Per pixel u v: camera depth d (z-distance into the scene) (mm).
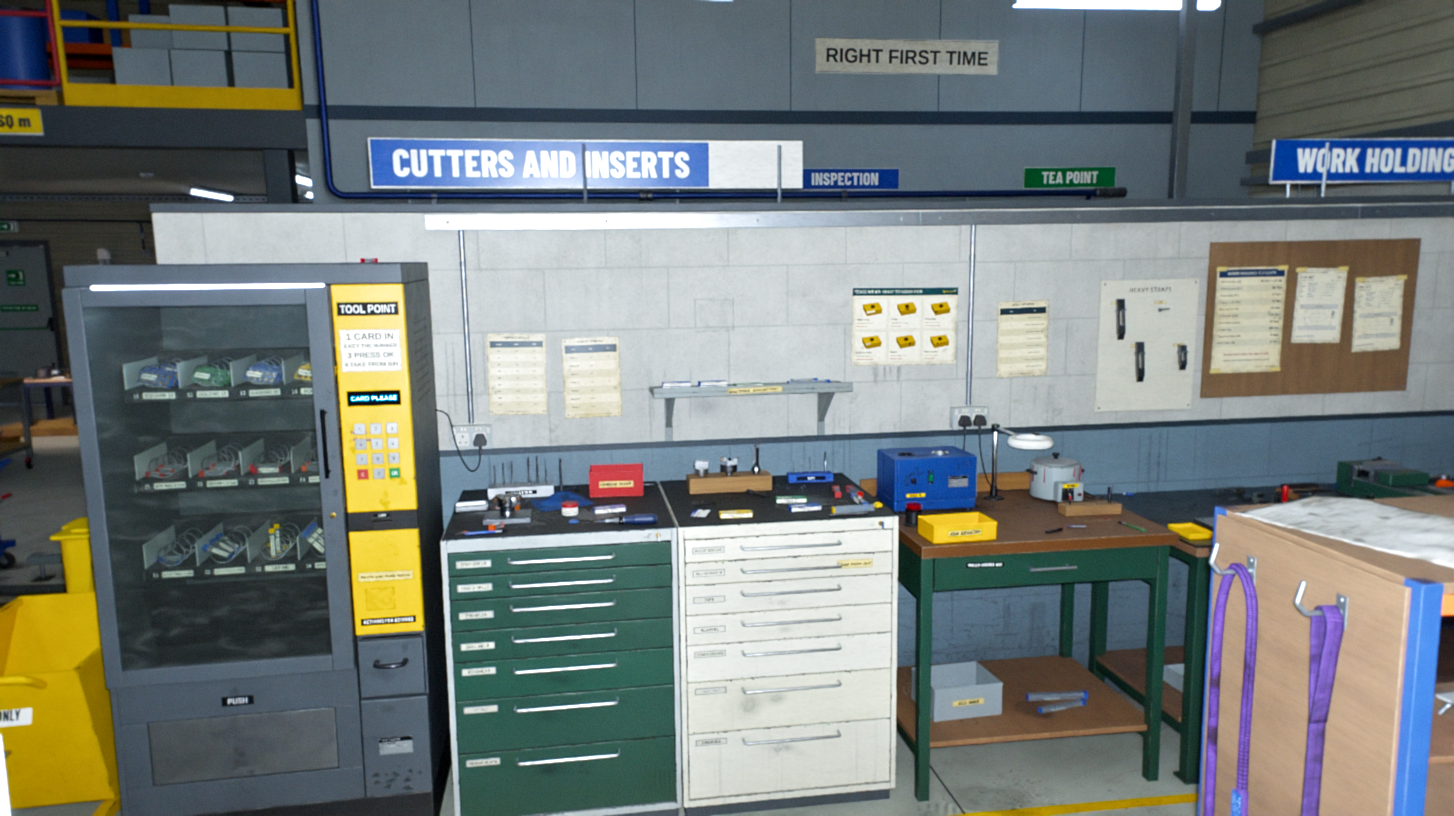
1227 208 4018
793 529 3266
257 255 3535
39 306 13244
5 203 12877
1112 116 8393
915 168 8220
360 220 3568
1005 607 4179
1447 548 1696
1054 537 3400
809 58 7958
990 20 8130
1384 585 1610
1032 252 3963
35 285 13200
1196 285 4073
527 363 3729
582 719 3255
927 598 3369
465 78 7595
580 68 7708
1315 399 4248
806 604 3313
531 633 3186
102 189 12116
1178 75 6542
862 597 3339
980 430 3976
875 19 7990
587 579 3187
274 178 7501
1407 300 4222
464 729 3201
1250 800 1948
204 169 9443
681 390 3632
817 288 3855
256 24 7620
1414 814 1611
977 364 4000
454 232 3622
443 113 7598
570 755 3268
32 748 3133
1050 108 8315
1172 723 3673
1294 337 4170
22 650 3635
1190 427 4181
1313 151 4121
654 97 7823
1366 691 1656
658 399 3826
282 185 7517
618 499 3577
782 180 3823
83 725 3125
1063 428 4097
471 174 3640
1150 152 8504
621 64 7749
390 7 7445
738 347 3843
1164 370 4109
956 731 3550
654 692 3279
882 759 3440
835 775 3422
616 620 3231
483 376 3714
